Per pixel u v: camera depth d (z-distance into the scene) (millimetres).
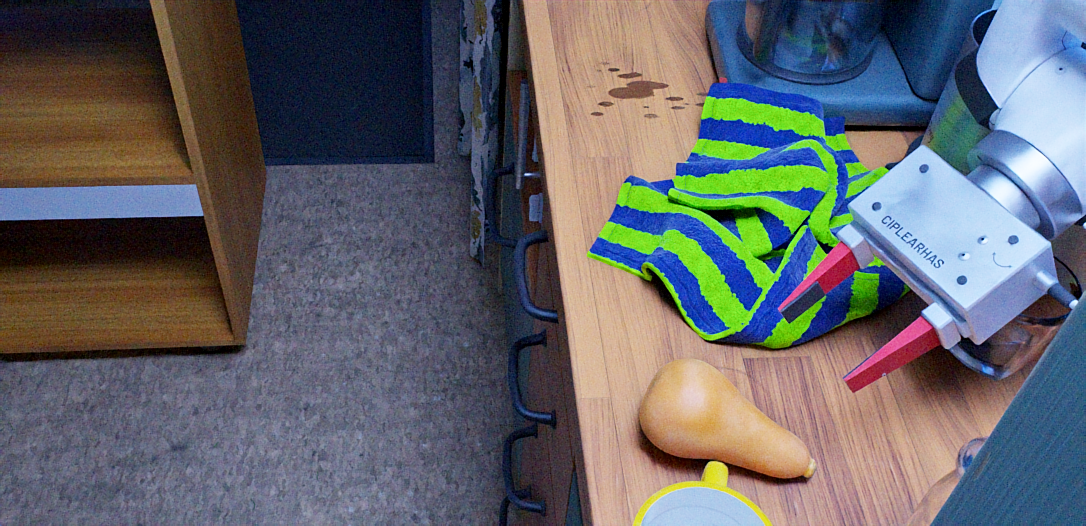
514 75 1619
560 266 833
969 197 660
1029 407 212
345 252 2073
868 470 713
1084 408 194
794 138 914
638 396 747
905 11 961
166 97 1652
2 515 1647
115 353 1876
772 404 748
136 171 1531
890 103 940
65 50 1724
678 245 803
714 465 615
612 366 765
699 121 967
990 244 639
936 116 857
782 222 809
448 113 2390
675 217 831
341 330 1936
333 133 2314
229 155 1721
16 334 1796
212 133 1589
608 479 699
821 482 705
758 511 579
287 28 2581
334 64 2489
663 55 1037
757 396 752
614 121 962
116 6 2622
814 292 708
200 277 1905
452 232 2126
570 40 1048
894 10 986
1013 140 651
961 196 663
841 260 701
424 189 2210
